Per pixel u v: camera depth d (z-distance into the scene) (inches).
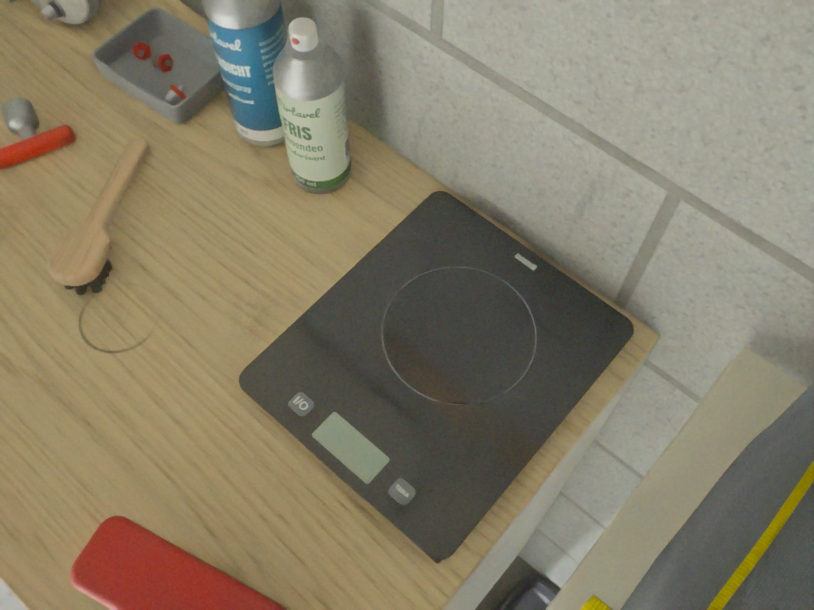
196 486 22.09
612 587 18.27
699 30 16.21
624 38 17.66
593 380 22.84
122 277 25.30
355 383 22.73
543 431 22.09
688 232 20.54
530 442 21.94
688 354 24.26
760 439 16.84
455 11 20.84
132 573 19.34
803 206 17.46
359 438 21.92
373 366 22.99
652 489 19.38
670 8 16.32
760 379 20.81
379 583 20.90
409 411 22.34
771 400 20.53
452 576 21.01
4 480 22.12
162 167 27.42
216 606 19.00
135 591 19.14
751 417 20.30
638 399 28.23
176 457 22.49
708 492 19.36
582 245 24.15
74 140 27.73
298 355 23.13
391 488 21.21
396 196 26.92
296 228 26.26
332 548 21.32
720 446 19.92
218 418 23.06
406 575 21.01
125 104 28.77
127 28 29.14
